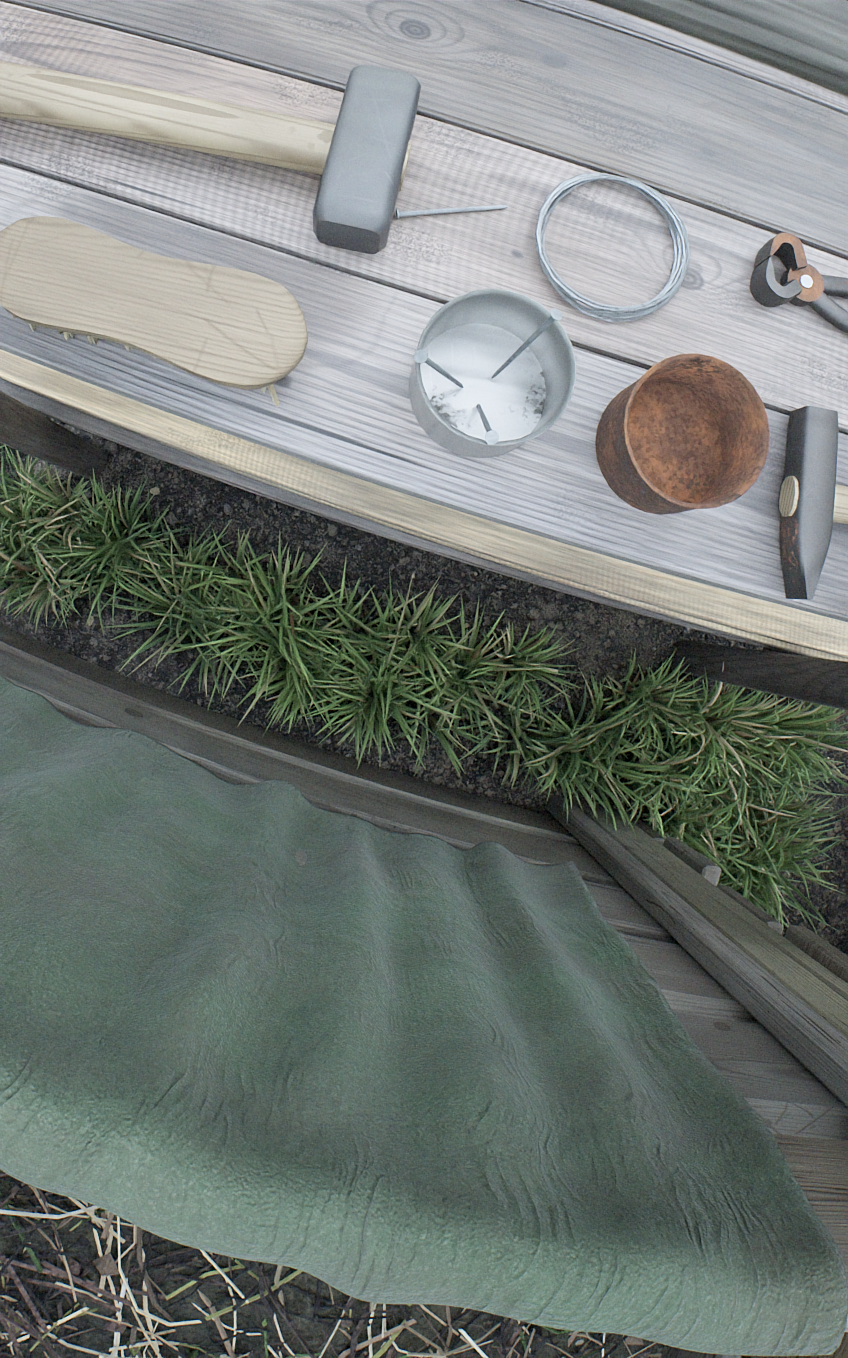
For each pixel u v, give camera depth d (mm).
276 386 454
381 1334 311
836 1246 198
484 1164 234
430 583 1120
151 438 913
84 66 518
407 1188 214
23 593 1099
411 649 1012
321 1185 206
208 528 1139
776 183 502
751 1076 351
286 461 889
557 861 757
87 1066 237
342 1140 234
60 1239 324
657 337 467
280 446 444
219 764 773
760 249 481
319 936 409
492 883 577
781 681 791
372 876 516
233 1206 198
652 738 1038
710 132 512
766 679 823
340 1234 192
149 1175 198
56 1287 304
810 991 442
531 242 483
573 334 466
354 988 350
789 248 469
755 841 880
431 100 514
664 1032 383
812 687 730
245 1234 193
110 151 498
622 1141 262
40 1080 221
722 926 566
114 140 500
